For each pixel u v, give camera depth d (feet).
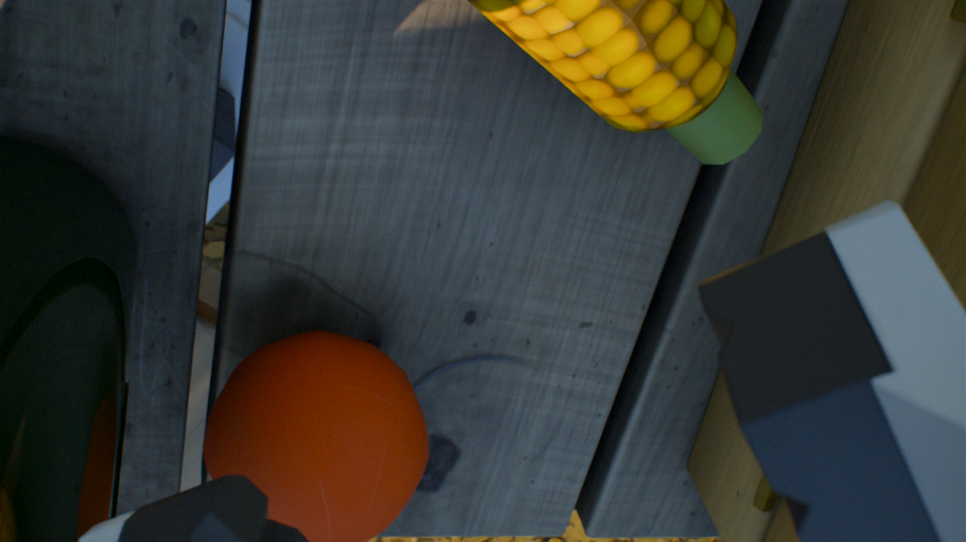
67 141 0.904
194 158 0.936
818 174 1.016
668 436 1.257
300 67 0.907
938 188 0.849
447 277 1.063
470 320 1.099
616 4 0.769
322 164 0.964
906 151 0.889
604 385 1.189
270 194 0.971
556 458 1.241
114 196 0.941
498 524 1.286
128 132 0.910
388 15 0.897
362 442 0.920
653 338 1.189
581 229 1.062
